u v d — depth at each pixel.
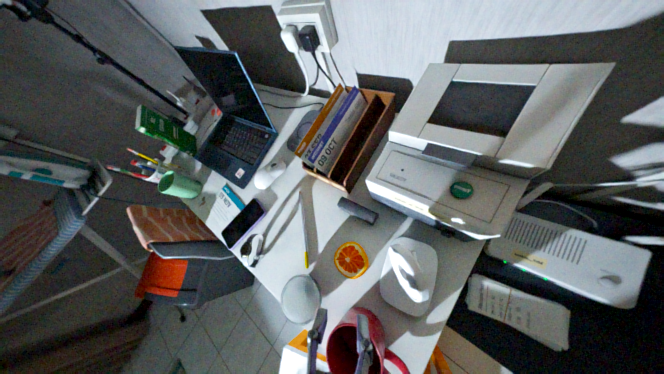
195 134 0.778
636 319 0.372
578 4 0.226
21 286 0.729
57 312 1.169
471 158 0.234
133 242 1.286
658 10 0.214
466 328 0.436
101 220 1.115
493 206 0.230
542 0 0.232
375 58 0.396
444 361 0.543
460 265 0.318
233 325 1.244
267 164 0.525
